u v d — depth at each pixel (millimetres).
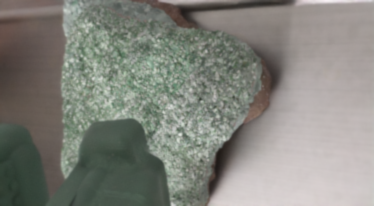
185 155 152
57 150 225
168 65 154
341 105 152
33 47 228
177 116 149
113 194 101
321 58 154
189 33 154
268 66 164
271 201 168
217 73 142
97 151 113
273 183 167
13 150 127
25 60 232
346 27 149
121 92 165
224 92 142
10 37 237
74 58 176
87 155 113
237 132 172
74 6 190
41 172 133
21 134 130
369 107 147
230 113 146
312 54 155
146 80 161
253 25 166
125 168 112
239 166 173
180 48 151
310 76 156
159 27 159
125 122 119
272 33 162
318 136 156
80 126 179
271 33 162
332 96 153
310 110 157
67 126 181
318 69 155
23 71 234
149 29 159
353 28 148
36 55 228
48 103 226
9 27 236
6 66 240
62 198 100
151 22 162
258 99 159
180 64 152
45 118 228
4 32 239
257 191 170
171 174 156
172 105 150
